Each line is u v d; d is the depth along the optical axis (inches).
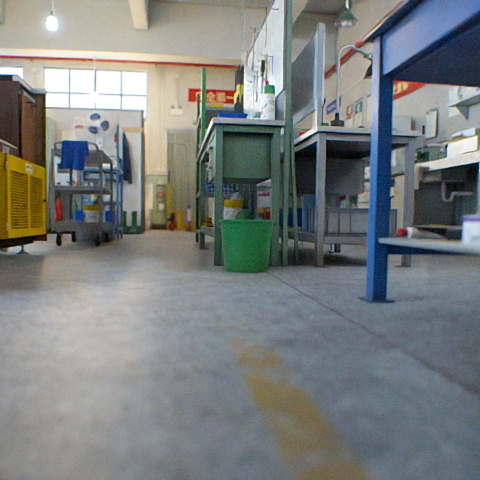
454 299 57.95
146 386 26.65
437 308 51.81
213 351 34.02
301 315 47.32
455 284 71.99
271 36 106.10
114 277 75.27
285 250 97.89
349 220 98.28
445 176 172.04
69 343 35.41
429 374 29.28
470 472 17.61
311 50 100.10
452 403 24.53
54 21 206.39
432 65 48.43
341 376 28.84
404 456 18.91
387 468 17.97
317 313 48.43
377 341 37.35
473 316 47.50
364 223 98.80
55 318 44.08
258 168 97.73
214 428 21.40
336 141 104.49
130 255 119.84
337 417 22.76
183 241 196.60
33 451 18.80
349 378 28.48
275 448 19.57
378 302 55.12
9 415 22.19
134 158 285.87
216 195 95.19
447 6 40.48
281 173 133.28
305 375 28.98
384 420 22.42
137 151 285.80
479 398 25.21
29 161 115.86
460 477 17.26
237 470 17.77
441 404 24.40
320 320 45.05
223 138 96.23
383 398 25.25
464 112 183.10
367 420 22.42
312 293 61.63
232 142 96.56
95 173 215.32
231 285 68.12
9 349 33.39
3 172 93.53
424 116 216.37
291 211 144.72
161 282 70.24
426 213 188.91
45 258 107.79
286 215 97.36
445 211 190.05
